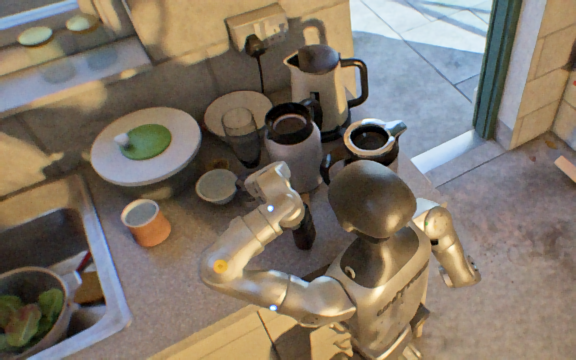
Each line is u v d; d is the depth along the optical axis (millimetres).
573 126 2563
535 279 2162
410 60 3108
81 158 1331
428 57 3125
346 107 1388
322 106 1313
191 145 1219
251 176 935
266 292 823
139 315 1077
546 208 2399
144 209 1193
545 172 2540
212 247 797
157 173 1163
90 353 1026
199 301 1098
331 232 1211
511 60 2294
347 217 788
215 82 1402
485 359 1946
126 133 1234
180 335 1050
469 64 3083
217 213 1246
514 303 2092
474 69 3053
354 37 3256
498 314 2062
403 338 1206
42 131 1227
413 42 3222
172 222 1228
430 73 3030
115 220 1232
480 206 2405
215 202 1224
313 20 1437
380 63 3088
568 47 2269
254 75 1453
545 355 1956
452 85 2968
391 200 762
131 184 1153
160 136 1222
